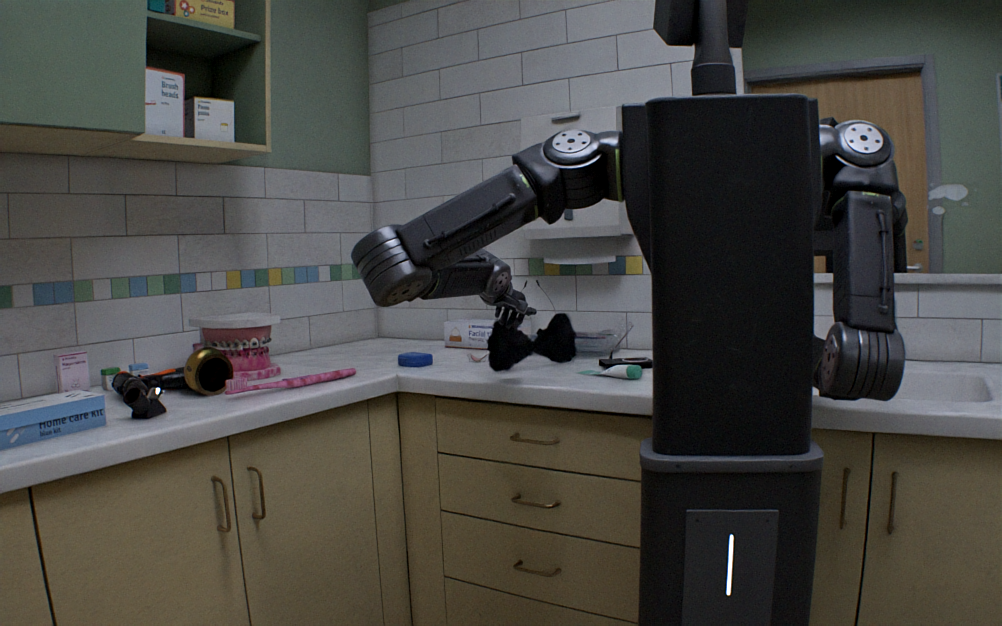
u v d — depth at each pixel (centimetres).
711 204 81.2
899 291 153.5
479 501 158.4
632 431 136.9
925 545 108.0
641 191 93.9
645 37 181.7
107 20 124.2
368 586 160.1
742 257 80.9
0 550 90.5
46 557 96.8
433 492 165.7
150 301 168.6
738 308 81.5
